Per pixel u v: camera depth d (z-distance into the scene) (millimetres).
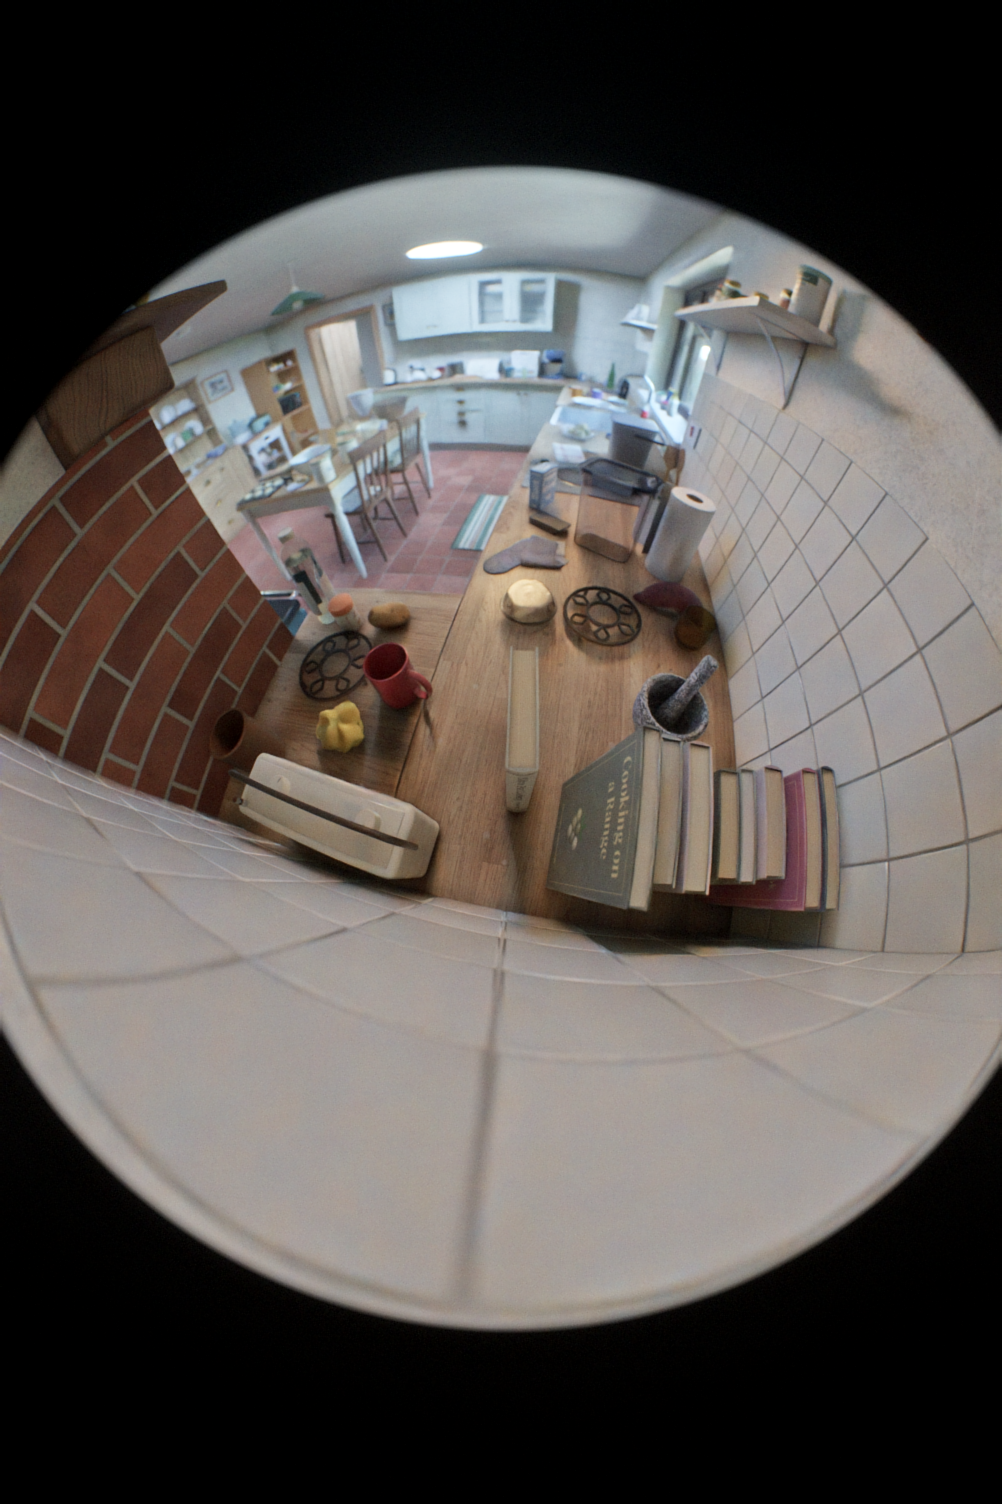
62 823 71
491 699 600
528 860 499
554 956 234
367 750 562
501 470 2614
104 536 157
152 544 246
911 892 147
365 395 1244
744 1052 73
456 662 630
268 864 288
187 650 384
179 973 56
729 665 619
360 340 2477
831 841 260
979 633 82
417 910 317
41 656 116
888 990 78
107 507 139
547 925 392
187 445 1398
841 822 276
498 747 566
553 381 1937
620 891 263
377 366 3263
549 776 548
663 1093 58
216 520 2067
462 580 1953
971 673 99
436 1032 88
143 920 66
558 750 565
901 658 195
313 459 1147
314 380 2042
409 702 588
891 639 208
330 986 98
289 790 375
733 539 590
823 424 212
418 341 1761
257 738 470
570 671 624
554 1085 65
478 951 213
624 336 1509
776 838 299
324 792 375
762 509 455
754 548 506
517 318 1389
